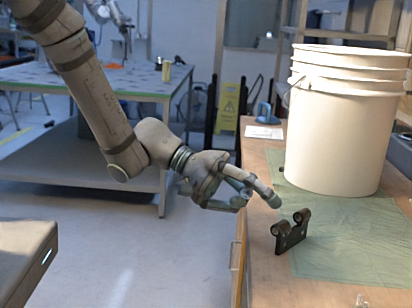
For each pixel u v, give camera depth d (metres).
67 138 3.926
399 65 1.084
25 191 3.333
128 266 2.455
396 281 0.798
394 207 1.133
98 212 3.079
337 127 1.112
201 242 2.776
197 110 5.406
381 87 1.080
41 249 0.829
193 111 5.472
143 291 2.245
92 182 3.005
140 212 3.128
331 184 1.160
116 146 0.857
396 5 2.052
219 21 5.384
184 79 3.610
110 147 0.857
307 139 1.163
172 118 5.763
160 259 2.549
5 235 0.842
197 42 5.481
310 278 0.787
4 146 4.334
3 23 7.378
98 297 2.172
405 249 0.918
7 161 3.247
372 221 1.040
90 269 2.400
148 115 5.329
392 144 1.506
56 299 2.133
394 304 0.732
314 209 1.083
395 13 2.062
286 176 1.265
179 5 5.371
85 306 2.099
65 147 3.671
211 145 4.557
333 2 3.534
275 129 1.865
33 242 0.825
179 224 2.993
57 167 3.203
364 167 1.147
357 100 1.083
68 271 2.366
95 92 0.794
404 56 1.074
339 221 1.026
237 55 5.497
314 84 1.107
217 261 2.573
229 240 2.828
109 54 5.586
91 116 0.818
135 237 2.776
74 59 0.749
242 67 5.534
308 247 0.896
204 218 3.110
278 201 0.860
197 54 5.522
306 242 0.916
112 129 0.838
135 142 0.888
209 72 5.576
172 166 0.925
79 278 2.312
